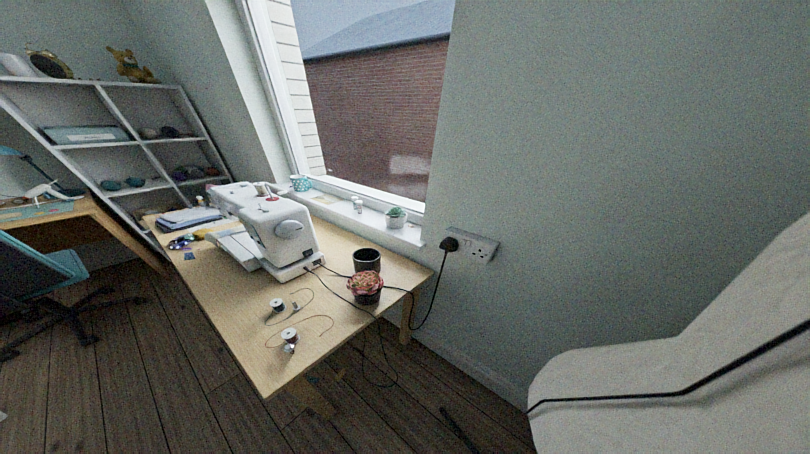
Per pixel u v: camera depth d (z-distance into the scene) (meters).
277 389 0.448
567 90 0.349
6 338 1.206
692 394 0.186
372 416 0.929
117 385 1.015
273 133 1.143
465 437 0.822
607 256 0.443
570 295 0.539
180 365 1.097
